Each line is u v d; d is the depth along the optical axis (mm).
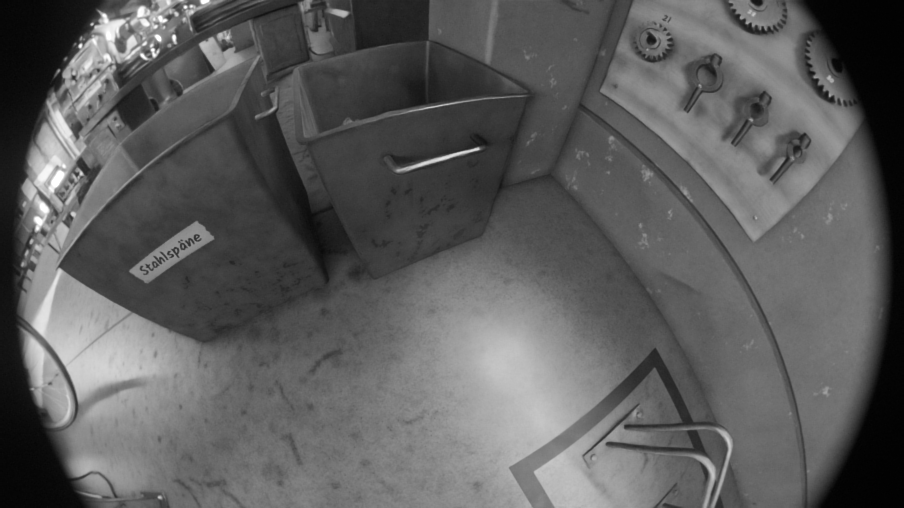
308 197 724
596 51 435
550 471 401
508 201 753
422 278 610
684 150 372
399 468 398
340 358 501
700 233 417
